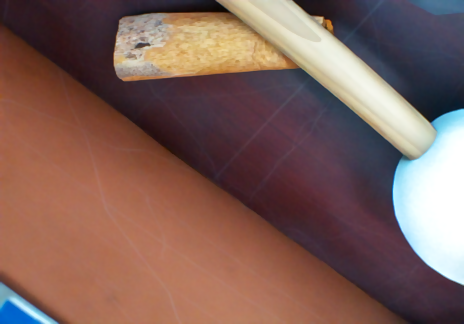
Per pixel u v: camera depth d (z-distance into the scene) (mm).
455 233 158
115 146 236
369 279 258
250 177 241
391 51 190
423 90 195
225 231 244
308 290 252
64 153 217
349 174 226
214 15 188
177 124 234
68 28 220
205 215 243
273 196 243
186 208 239
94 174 220
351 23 188
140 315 193
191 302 210
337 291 263
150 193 232
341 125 213
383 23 185
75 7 213
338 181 229
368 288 261
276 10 160
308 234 251
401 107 167
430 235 165
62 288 181
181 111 230
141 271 205
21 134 209
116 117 247
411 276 250
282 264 253
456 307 254
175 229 228
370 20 185
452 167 158
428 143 169
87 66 229
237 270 234
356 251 249
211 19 187
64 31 222
